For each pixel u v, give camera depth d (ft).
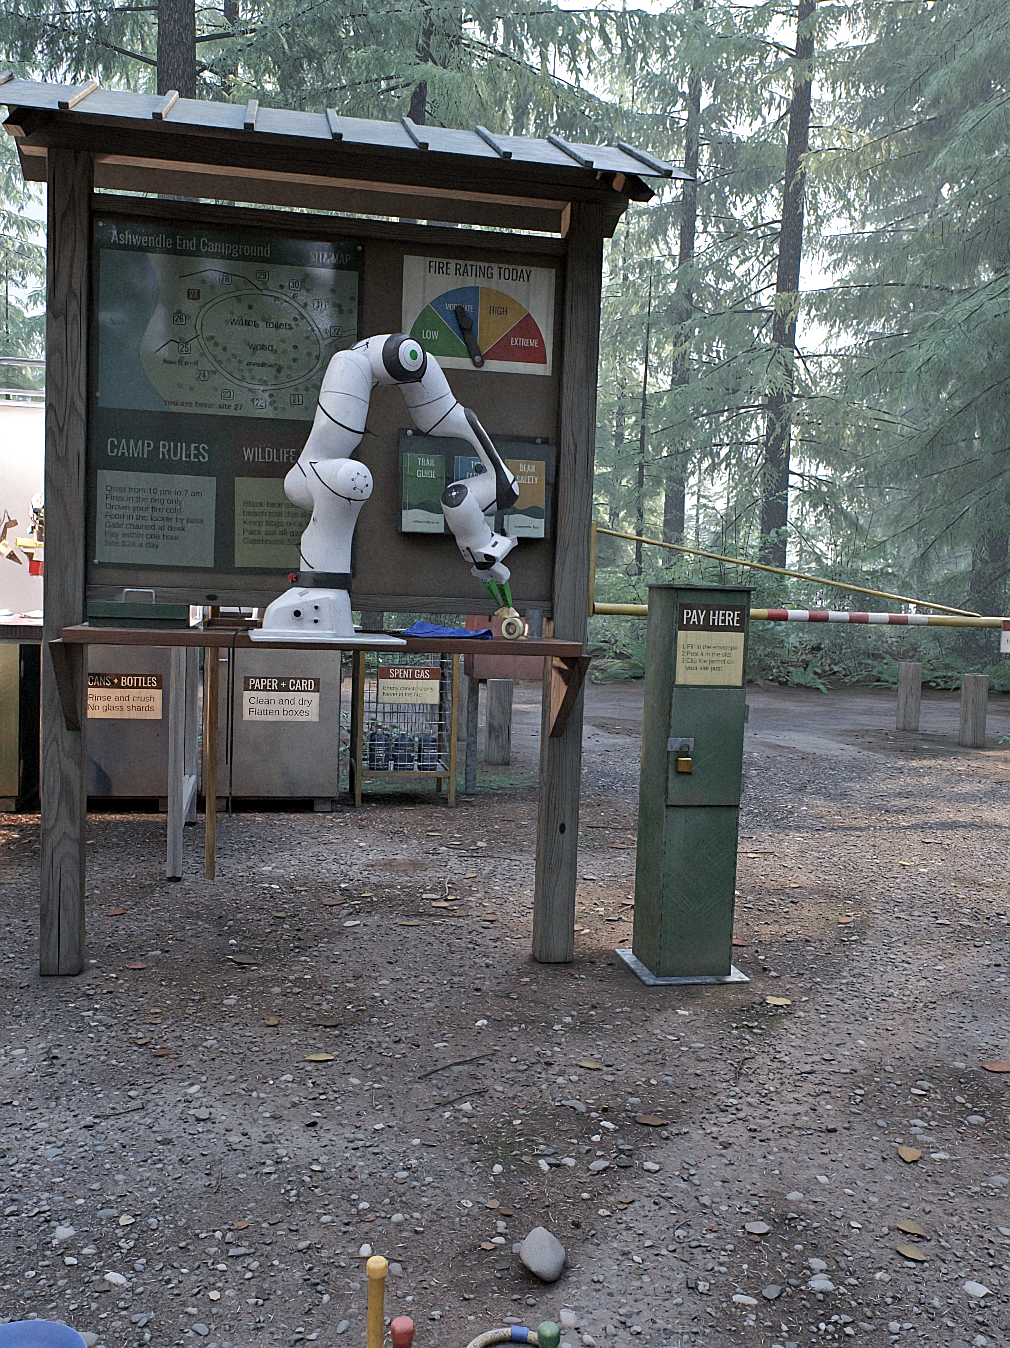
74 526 9.864
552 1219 6.494
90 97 9.223
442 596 10.633
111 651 16.971
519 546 10.733
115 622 9.391
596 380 10.623
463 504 8.967
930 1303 5.849
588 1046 9.020
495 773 22.339
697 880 10.590
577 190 10.505
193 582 10.205
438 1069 8.440
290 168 10.020
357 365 8.422
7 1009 9.350
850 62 68.351
